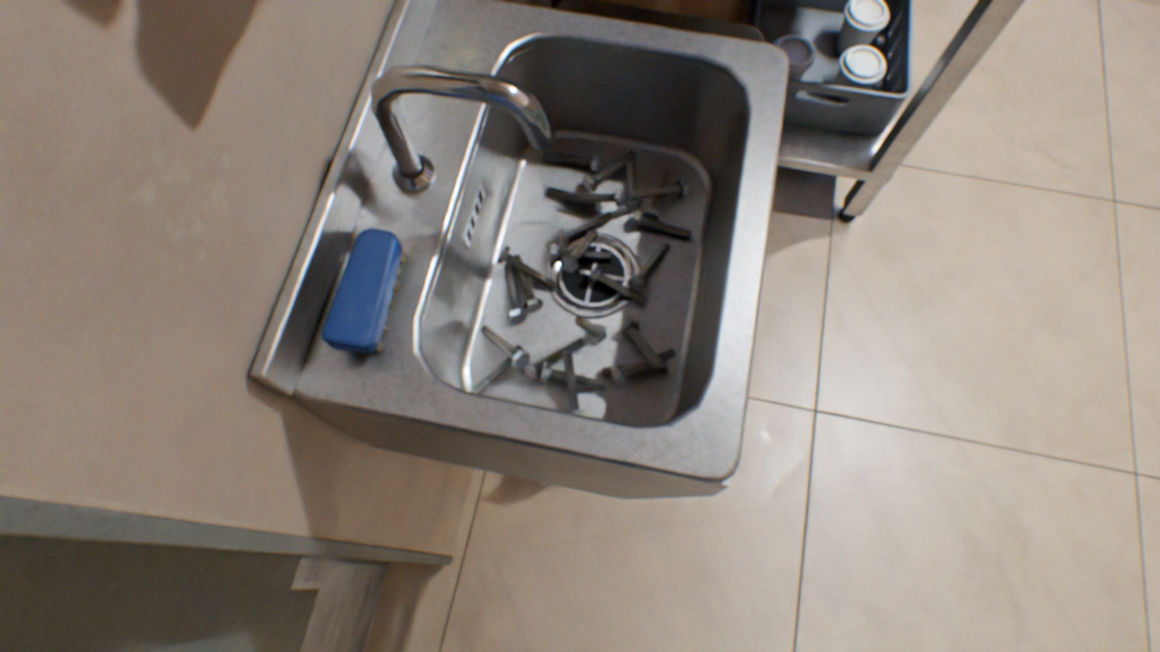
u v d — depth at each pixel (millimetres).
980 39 986
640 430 500
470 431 501
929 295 1444
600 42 631
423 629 1218
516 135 713
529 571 1252
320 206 511
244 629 755
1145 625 1217
